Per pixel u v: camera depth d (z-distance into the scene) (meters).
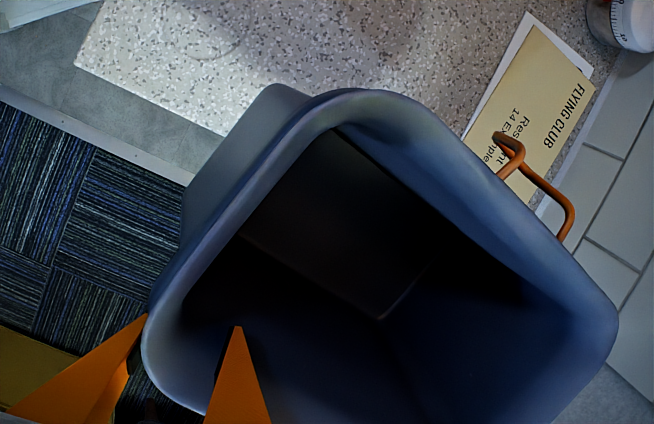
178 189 1.314
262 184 0.163
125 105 1.205
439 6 0.401
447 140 0.174
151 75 0.357
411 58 0.409
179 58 0.359
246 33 0.367
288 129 0.170
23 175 1.178
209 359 0.197
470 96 0.435
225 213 0.160
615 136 0.446
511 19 0.422
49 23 1.081
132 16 0.339
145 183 1.284
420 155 0.186
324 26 0.381
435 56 0.414
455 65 0.422
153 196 1.301
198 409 0.187
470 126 0.442
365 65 0.400
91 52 0.338
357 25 0.388
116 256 1.322
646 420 0.323
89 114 1.184
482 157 0.454
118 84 0.352
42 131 1.161
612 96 0.465
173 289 0.164
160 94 0.364
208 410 0.150
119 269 1.335
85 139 1.200
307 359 0.248
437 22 0.405
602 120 0.467
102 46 0.339
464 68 0.425
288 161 0.166
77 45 1.121
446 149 0.177
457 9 0.406
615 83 0.466
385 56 0.402
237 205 0.160
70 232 1.263
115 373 0.160
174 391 0.182
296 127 0.157
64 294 1.310
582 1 0.436
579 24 0.443
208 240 0.162
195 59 0.363
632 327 0.361
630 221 0.401
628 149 0.428
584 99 0.467
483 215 0.207
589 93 0.467
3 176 1.162
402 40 0.402
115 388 0.160
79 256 1.291
